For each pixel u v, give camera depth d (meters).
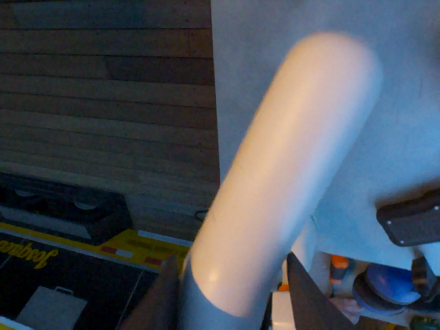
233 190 0.119
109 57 1.611
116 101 1.792
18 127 2.256
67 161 2.334
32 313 2.169
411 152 0.371
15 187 2.896
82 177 2.407
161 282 0.119
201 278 0.123
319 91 0.098
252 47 0.351
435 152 0.361
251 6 0.324
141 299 2.195
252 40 0.346
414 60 0.308
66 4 1.494
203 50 1.421
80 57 1.671
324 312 0.099
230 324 0.113
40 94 1.958
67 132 2.113
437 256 0.462
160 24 1.407
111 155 2.121
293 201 0.108
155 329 0.099
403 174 0.393
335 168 0.109
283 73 0.109
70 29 1.580
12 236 2.774
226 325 0.113
